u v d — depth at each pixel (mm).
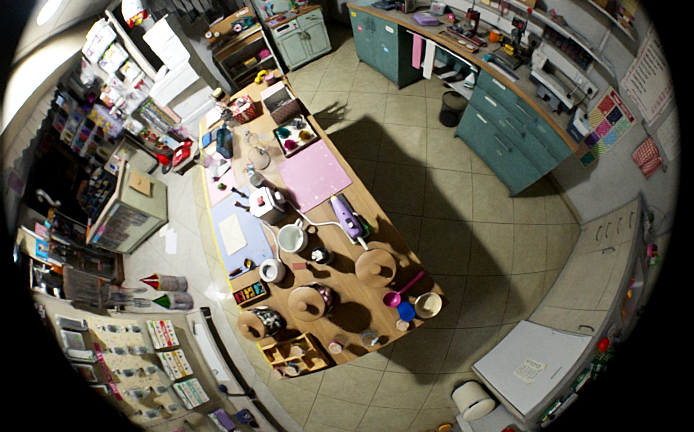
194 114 1669
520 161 1026
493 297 933
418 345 902
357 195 695
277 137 908
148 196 1661
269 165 838
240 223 718
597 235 516
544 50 751
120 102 1137
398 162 1697
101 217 1017
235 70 2291
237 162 888
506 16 898
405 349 906
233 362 933
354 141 1897
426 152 1689
